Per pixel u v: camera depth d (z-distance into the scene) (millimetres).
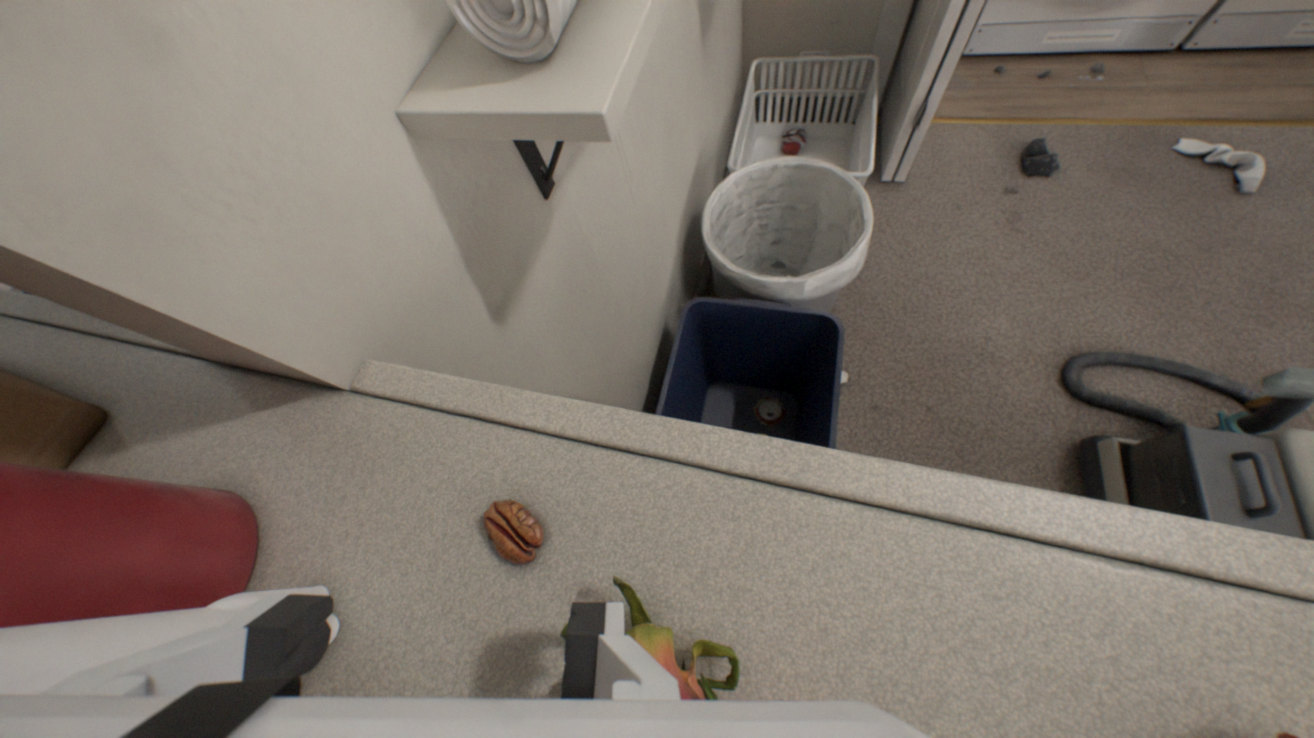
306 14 196
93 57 140
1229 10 1266
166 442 246
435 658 174
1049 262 1161
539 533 182
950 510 166
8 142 127
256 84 182
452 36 270
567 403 213
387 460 217
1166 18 1316
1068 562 153
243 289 189
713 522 178
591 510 189
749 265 1255
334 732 65
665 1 272
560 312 472
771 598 163
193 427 247
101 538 157
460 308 321
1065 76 1430
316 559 201
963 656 146
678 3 701
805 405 998
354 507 209
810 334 863
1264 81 1290
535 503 194
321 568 198
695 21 812
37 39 130
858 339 1161
